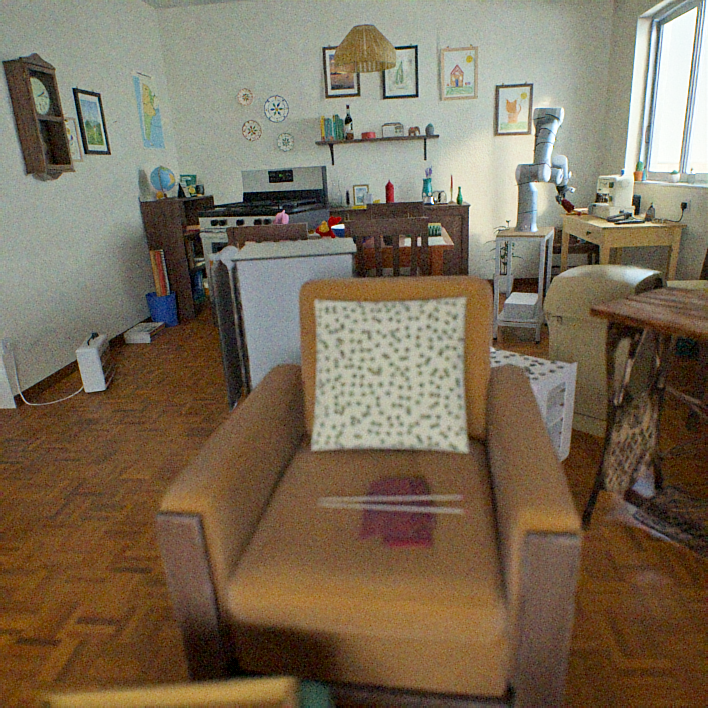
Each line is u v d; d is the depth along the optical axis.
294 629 1.066
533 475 1.012
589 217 3.908
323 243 2.176
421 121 4.848
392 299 1.536
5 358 2.902
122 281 4.126
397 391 1.383
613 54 4.455
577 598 1.478
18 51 3.017
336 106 4.867
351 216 4.734
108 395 3.085
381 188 5.073
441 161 4.947
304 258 1.928
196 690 0.825
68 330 3.456
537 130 3.509
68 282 3.464
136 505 2.019
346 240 2.230
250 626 1.081
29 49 3.108
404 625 0.972
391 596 0.977
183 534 0.997
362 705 1.213
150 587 1.604
